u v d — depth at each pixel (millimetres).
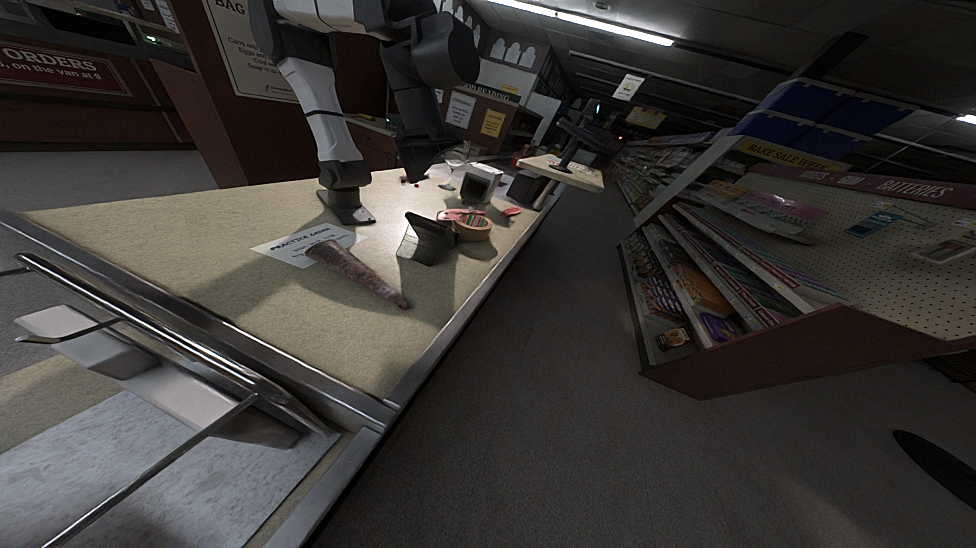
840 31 2963
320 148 439
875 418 1482
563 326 1428
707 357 1027
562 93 10855
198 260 324
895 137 5504
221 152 1328
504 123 1689
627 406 1089
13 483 303
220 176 1487
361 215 524
